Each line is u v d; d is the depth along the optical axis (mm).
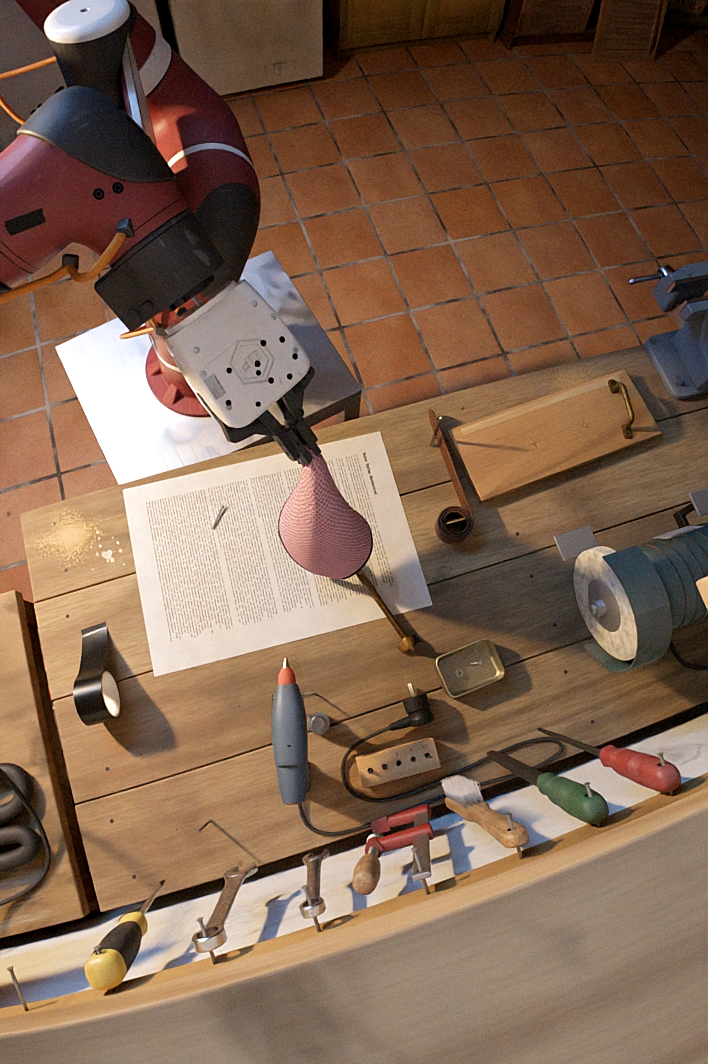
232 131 729
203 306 467
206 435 1003
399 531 897
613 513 918
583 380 982
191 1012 180
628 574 663
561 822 600
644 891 192
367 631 854
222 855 765
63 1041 176
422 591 872
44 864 751
